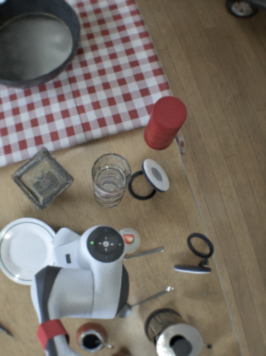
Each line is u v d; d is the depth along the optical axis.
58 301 0.619
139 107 1.039
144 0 1.944
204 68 1.894
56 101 1.033
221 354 0.949
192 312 0.965
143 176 1.020
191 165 1.791
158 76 1.059
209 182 1.784
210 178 1.788
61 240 0.829
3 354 0.897
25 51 1.051
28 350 0.908
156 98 1.043
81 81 1.052
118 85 1.056
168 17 1.935
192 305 0.969
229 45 1.937
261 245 1.751
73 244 0.771
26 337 0.914
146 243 0.989
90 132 1.012
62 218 0.981
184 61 1.890
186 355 0.714
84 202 0.994
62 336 0.558
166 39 1.906
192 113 1.840
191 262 0.990
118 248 0.647
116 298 0.651
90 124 1.019
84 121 1.021
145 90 1.051
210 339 0.955
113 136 1.033
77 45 0.986
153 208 1.007
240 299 1.695
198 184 1.777
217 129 1.837
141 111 1.036
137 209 1.003
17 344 0.908
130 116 1.032
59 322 0.579
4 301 0.927
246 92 1.891
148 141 0.951
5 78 1.031
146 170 0.923
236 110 1.866
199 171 1.789
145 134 0.952
